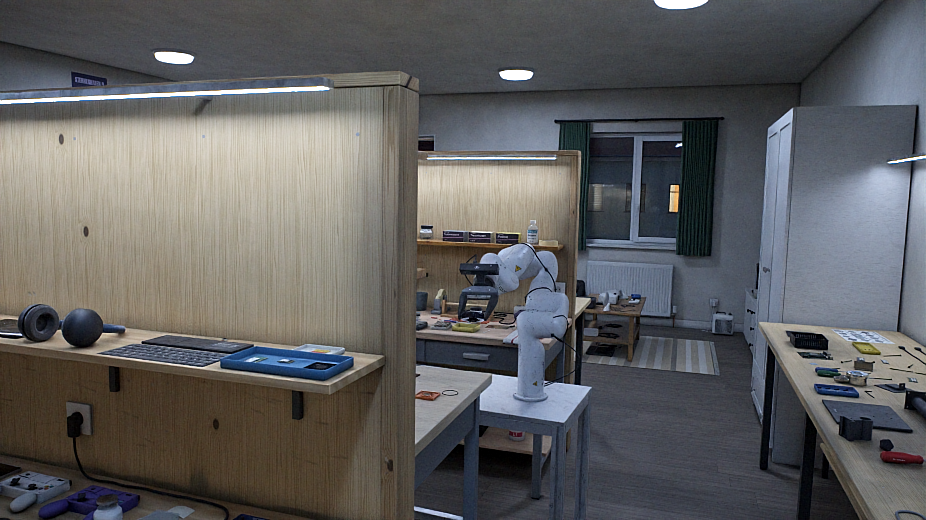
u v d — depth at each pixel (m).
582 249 7.893
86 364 1.744
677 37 5.163
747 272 7.381
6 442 1.874
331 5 4.455
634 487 3.413
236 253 1.555
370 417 1.479
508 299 3.897
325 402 1.513
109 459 1.749
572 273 3.755
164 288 1.635
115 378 1.697
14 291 1.807
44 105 1.708
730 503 3.248
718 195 7.405
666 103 7.494
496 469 3.609
